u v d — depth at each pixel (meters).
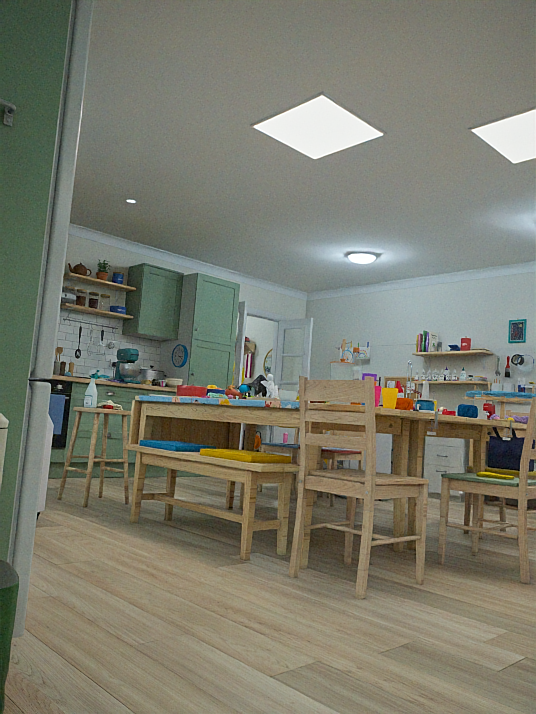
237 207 5.146
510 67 2.919
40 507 3.348
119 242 6.382
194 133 3.850
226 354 6.656
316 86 3.209
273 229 5.666
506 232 5.268
